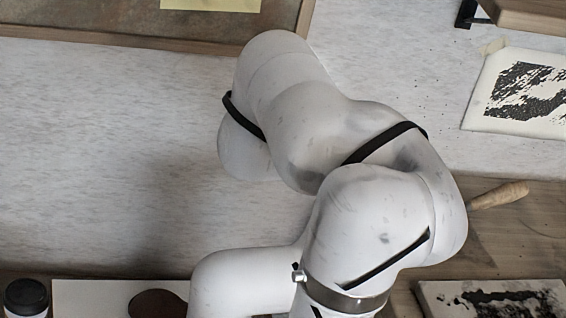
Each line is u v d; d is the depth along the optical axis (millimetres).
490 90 1254
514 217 1250
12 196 1230
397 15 1157
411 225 623
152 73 1149
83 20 1070
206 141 1229
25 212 1251
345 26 1154
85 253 1317
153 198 1275
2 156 1186
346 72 1198
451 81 1236
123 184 1250
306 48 793
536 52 1227
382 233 613
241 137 831
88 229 1290
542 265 1166
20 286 1112
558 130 1321
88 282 1280
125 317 1239
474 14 1165
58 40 1073
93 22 1074
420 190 640
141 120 1190
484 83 1245
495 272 1133
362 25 1157
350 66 1193
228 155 845
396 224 616
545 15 877
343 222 614
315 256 647
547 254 1190
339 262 629
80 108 1162
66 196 1246
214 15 1097
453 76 1232
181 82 1165
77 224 1281
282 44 786
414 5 1151
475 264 1138
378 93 1228
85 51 1112
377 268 631
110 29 1084
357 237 612
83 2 1055
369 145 689
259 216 1329
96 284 1281
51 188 1233
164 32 1100
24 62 1105
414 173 662
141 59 1133
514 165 1354
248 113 824
